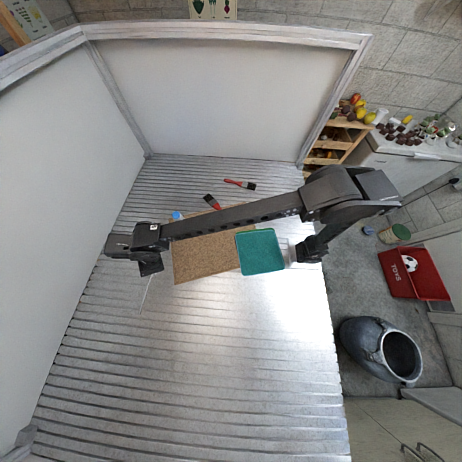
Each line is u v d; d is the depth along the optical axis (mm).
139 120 812
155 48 543
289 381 505
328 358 530
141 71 611
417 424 713
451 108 1178
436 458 524
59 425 434
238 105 712
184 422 451
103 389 481
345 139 1290
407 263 1336
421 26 815
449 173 1199
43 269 473
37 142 429
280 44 511
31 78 393
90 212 631
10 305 394
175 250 705
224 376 510
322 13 837
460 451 536
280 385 496
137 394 479
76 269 586
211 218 265
